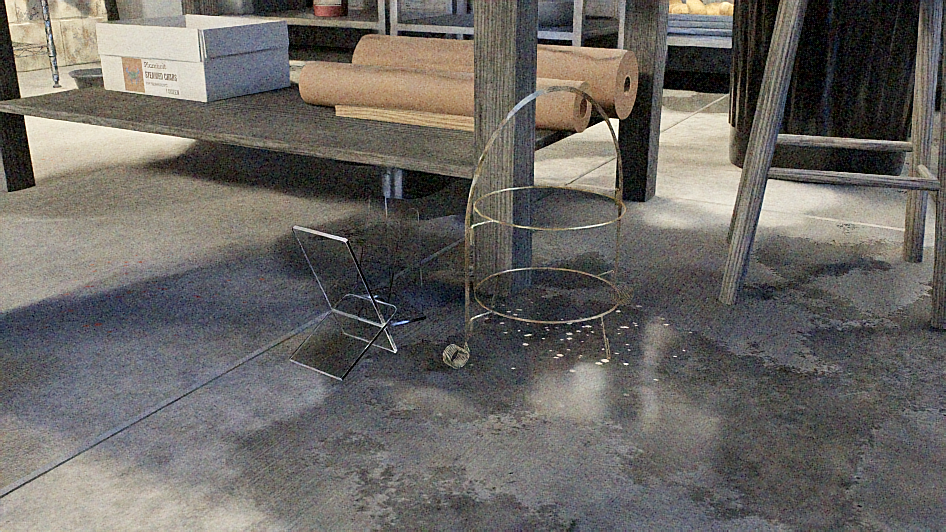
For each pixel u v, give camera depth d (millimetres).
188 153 2307
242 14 4209
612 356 1174
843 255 1556
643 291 1394
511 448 960
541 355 1177
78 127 2636
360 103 1742
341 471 917
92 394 1073
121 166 2173
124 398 1063
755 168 1281
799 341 1218
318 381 1106
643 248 1590
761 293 1386
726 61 3716
